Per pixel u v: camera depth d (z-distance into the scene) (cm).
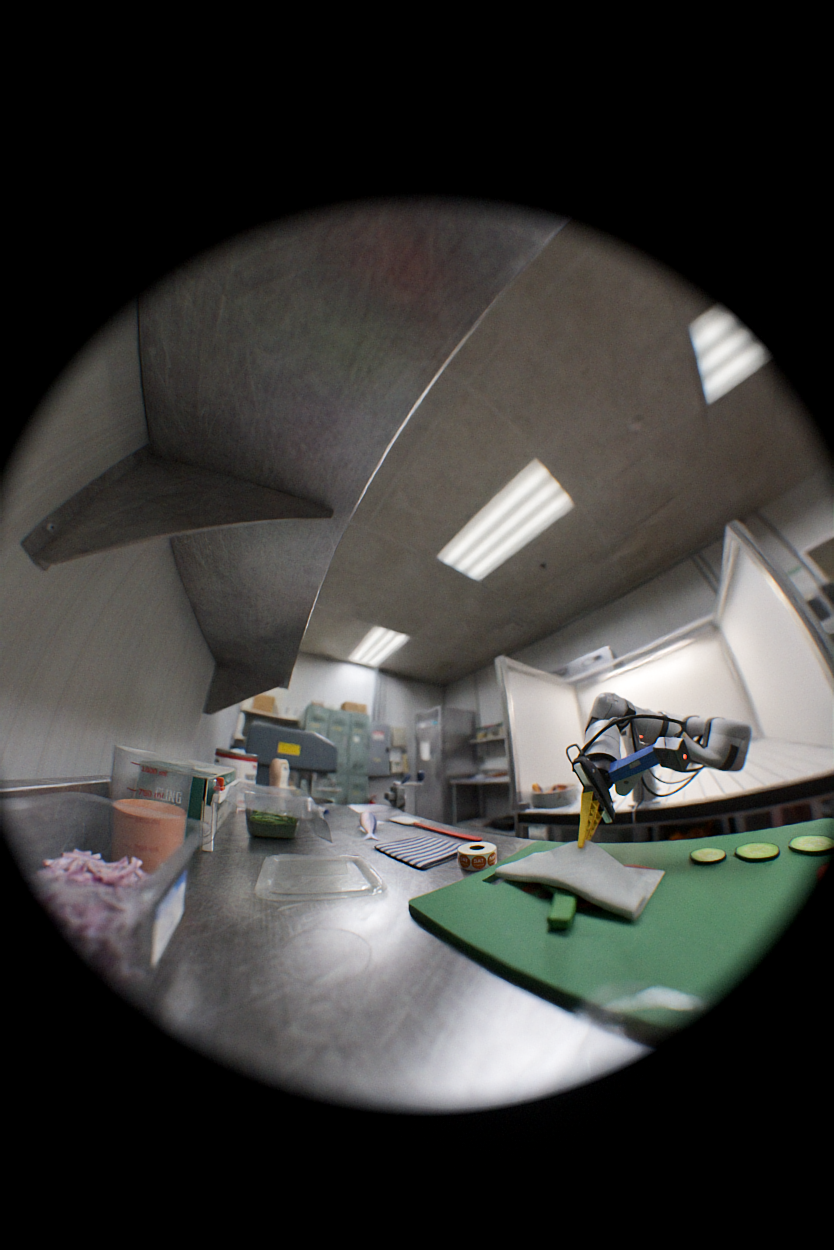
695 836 73.5
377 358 11.6
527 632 313.4
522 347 58.0
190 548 27.1
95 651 14.1
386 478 133.8
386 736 363.6
